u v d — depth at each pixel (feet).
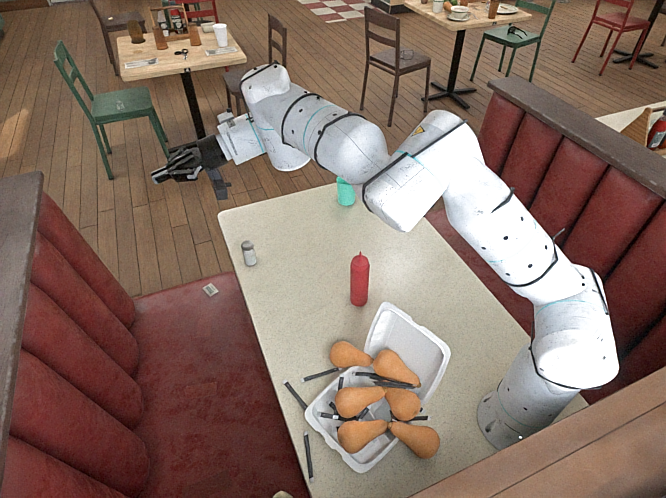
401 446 3.095
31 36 17.002
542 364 2.258
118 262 7.862
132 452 3.592
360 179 2.128
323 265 4.409
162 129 10.701
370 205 2.122
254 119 2.807
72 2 20.584
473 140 2.011
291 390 3.387
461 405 3.318
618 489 1.993
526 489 1.995
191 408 4.282
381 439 3.092
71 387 3.083
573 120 4.627
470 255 5.847
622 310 4.324
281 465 3.909
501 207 2.038
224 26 8.948
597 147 4.227
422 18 18.497
